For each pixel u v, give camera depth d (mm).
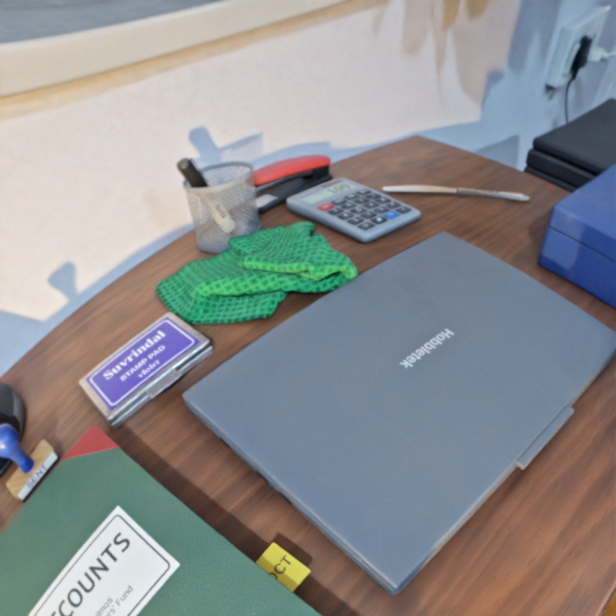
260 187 493
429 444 351
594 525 354
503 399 369
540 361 388
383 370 378
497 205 545
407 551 319
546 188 587
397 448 349
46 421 392
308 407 363
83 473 331
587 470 373
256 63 407
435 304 413
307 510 331
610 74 1008
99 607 291
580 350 397
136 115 360
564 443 383
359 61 492
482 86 697
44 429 388
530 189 579
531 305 418
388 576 312
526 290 428
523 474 370
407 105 610
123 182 397
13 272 370
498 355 389
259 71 414
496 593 333
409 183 563
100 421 389
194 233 510
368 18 465
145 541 310
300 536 348
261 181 480
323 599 330
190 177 387
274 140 503
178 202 477
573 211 398
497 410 365
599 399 404
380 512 329
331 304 410
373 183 561
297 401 365
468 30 590
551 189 587
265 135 486
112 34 311
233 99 416
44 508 319
